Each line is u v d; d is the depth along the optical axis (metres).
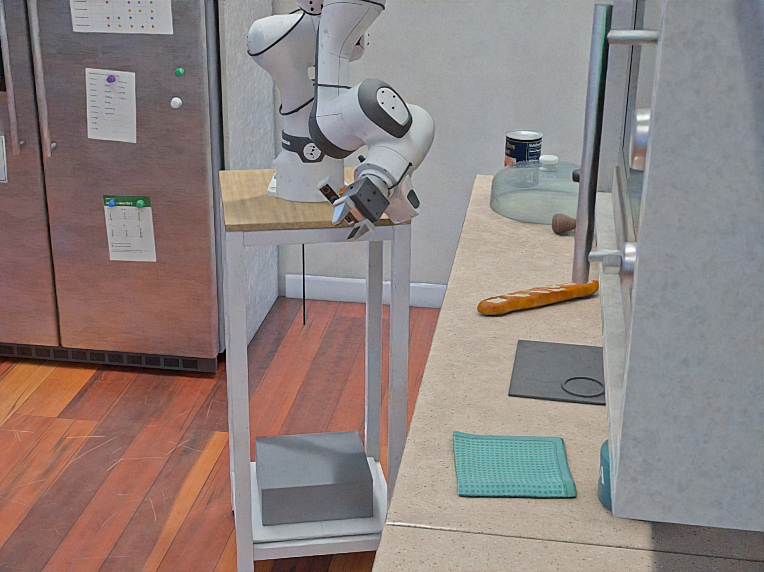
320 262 4.386
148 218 3.614
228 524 3.041
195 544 2.958
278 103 4.183
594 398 1.753
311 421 3.553
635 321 0.643
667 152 0.607
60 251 3.701
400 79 4.087
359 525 2.779
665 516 0.685
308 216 2.461
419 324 4.230
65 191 3.622
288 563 2.889
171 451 3.379
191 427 3.510
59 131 3.552
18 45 3.471
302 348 4.030
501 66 4.020
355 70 4.099
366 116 1.978
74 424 3.519
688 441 0.665
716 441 0.663
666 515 0.685
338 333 4.148
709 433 0.662
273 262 4.336
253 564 2.884
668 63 0.590
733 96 0.592
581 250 0.813
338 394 3.718
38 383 3.763
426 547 1.403
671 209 0.618
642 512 0.686
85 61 3.459
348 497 2.778
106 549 2.935
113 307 3.747
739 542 1.424
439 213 4.247
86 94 3.496
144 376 3.818
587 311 2.068
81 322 3.784
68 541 2.965
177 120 3.484
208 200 3.570
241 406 2.566
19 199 3.655
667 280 0.632
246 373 2.539
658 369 0.652
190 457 3.349
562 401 1.753
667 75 0.593
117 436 3.455
